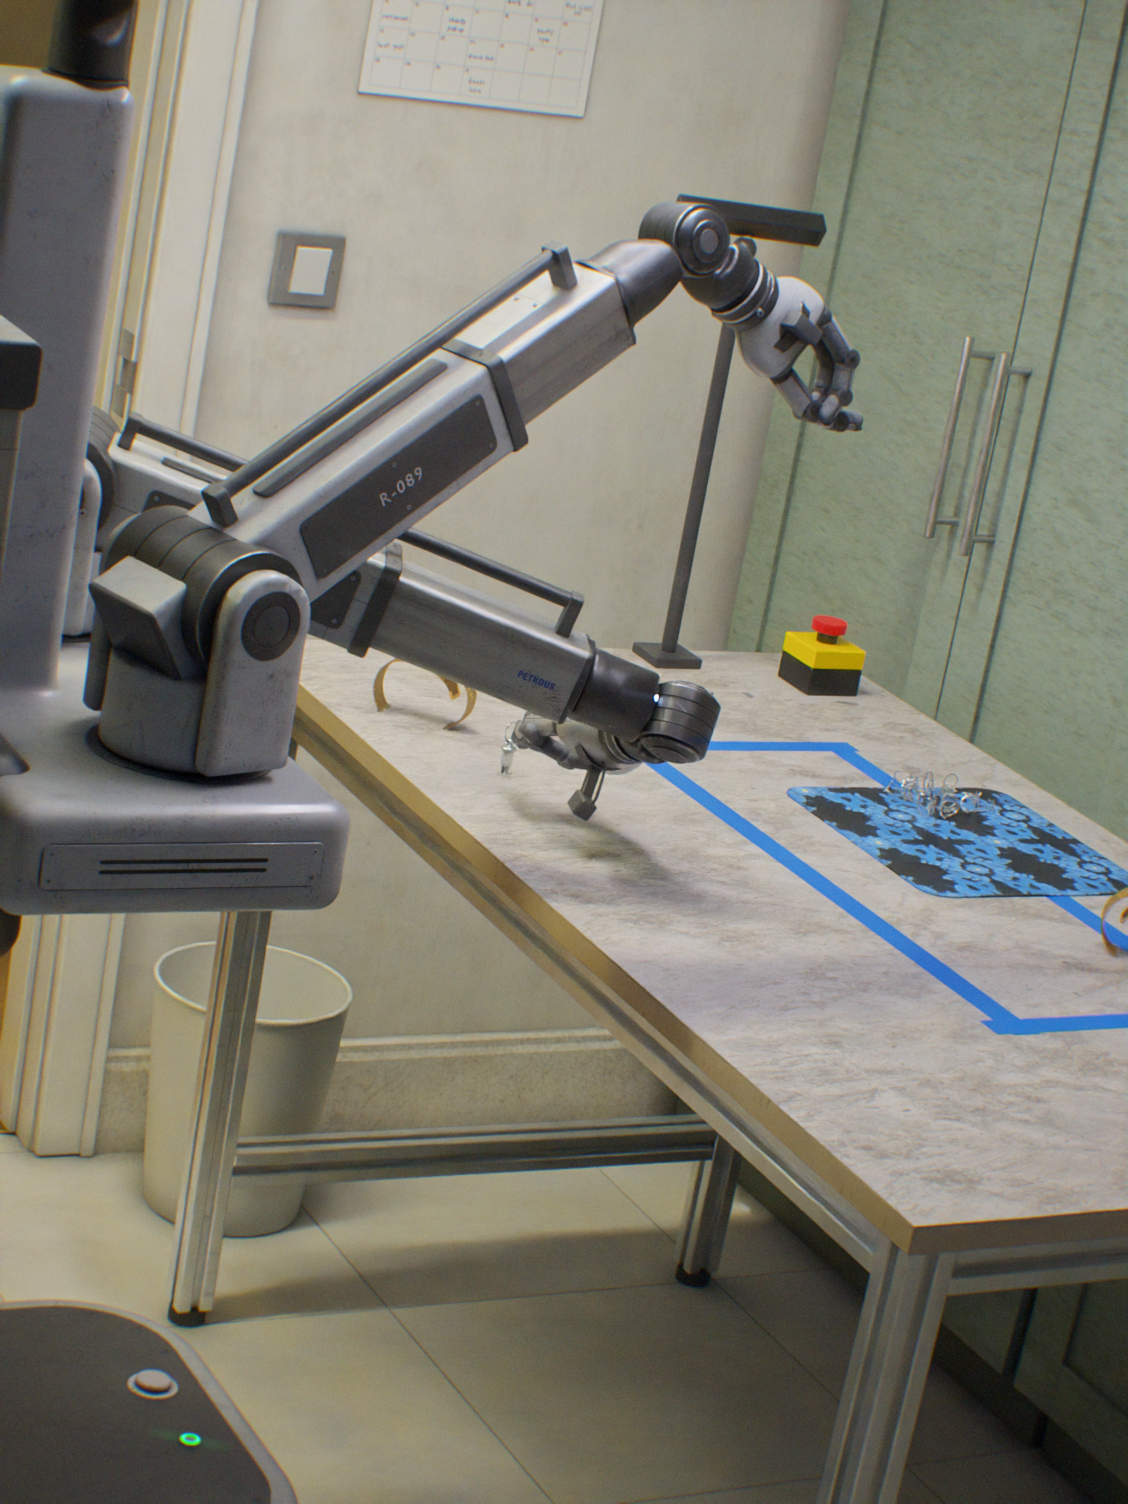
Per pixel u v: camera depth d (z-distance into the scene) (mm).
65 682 2580
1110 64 3426
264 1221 3831
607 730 2786
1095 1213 2343
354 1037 4112
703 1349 3758
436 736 3166
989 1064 2586
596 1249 3964
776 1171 2450
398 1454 3407
